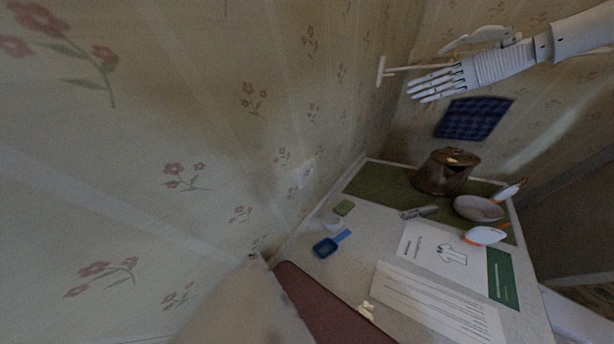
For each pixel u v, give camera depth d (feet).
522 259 1.225
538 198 3.503
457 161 1.495
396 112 3.721
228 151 0.675
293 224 1.475
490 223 1.485
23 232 0.351
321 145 1.342
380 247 1.429
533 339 0.905
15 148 0.310
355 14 1.044
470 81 1.061
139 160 0.460
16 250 0.352
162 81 0.438
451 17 2.377
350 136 1.844
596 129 2.446
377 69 1.746
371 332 0.709
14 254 0.352
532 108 2.620
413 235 1.474
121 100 0.393
